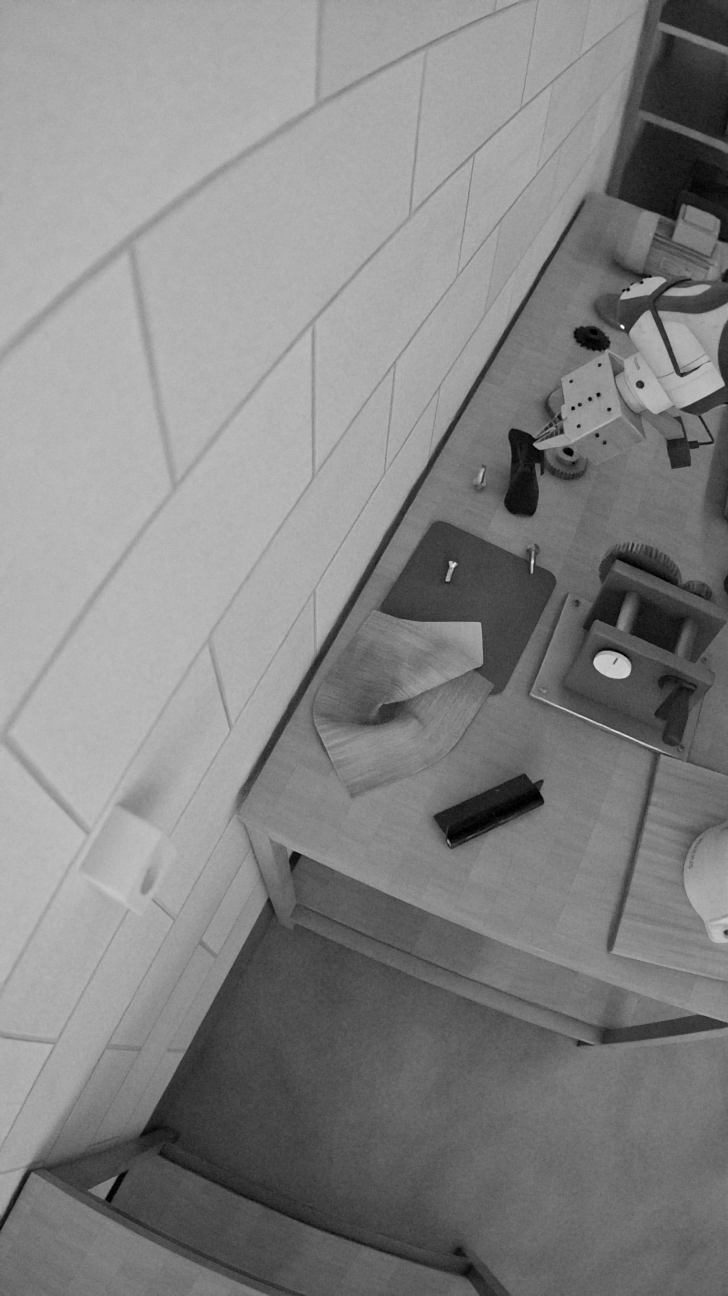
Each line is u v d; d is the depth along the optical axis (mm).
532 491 1202
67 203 294
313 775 1010
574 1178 1419
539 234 1424
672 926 910
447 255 894
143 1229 695
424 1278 1143
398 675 1059
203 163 372
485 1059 1574
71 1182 744
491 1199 1396
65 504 409
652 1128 1477
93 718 542
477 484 1244
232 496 623
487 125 801
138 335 402
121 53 263
